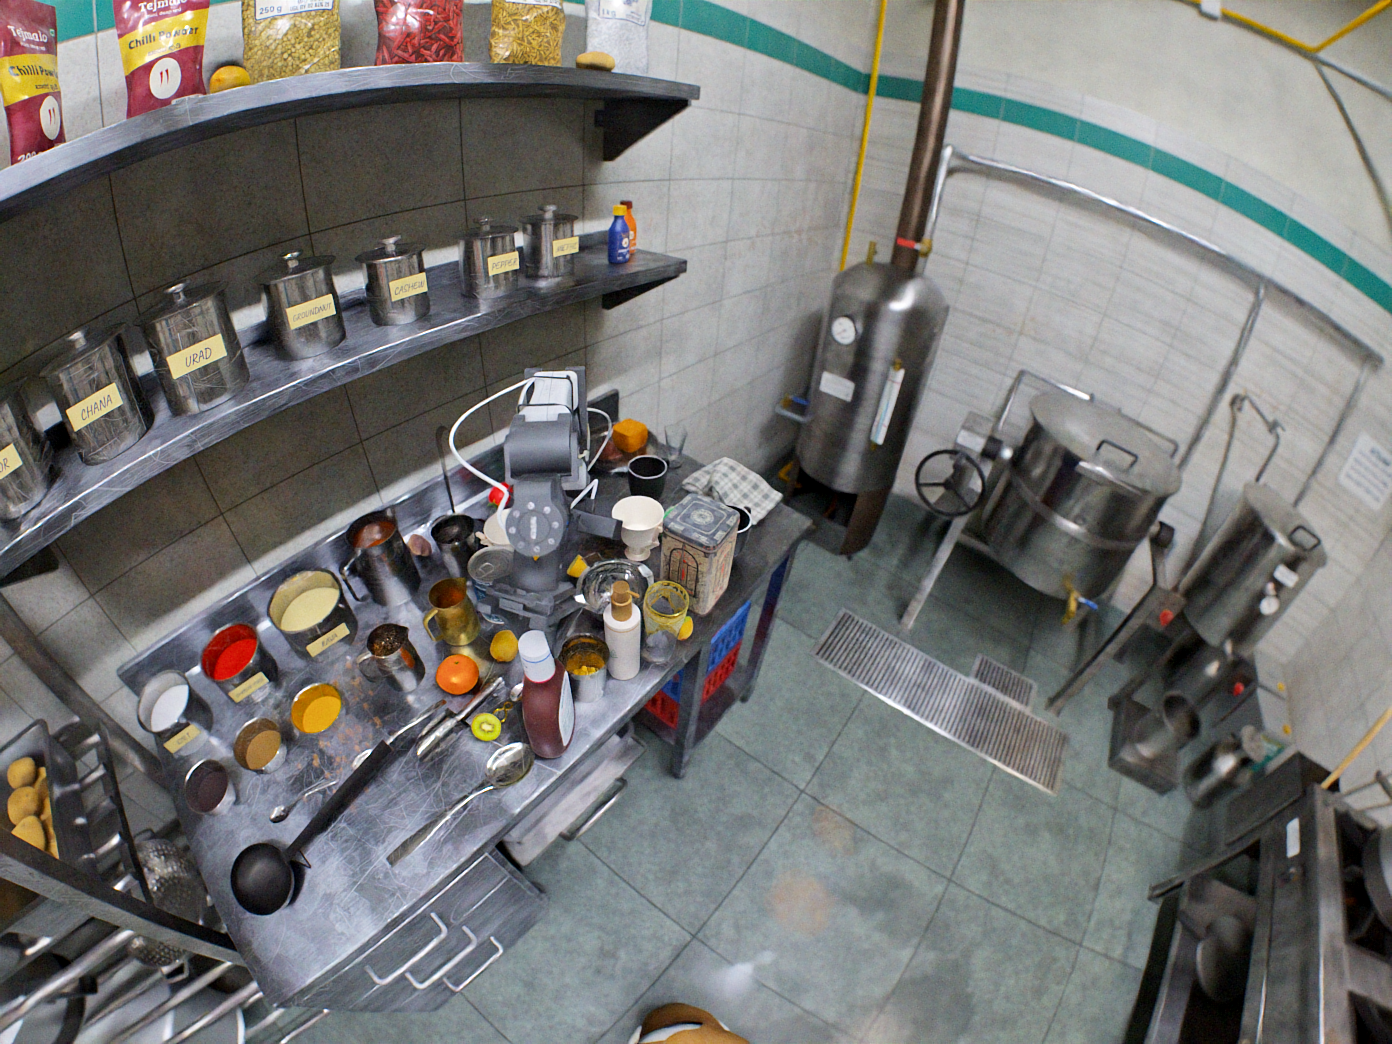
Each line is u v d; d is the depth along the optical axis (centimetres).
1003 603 212.8
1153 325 144.1
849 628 199.2
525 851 115.0
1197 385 140.1
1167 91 98.0
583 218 107.2
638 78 70.8
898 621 202.5
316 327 57.3
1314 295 89.7
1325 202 71.5
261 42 34.5
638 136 93.7
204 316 42.7
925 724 165.4
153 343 39.4
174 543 63.1
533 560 54.5
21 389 27.4
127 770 59.2
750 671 158.1
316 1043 65.6
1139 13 87.2
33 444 29.8
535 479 51.8
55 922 19.7
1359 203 60.2
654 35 93.3
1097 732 157.7
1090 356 166.8
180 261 48.8
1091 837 124.6
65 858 24.3
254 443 70.9
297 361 57.8
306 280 53.2
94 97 25.2
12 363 30.3
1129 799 133.0
